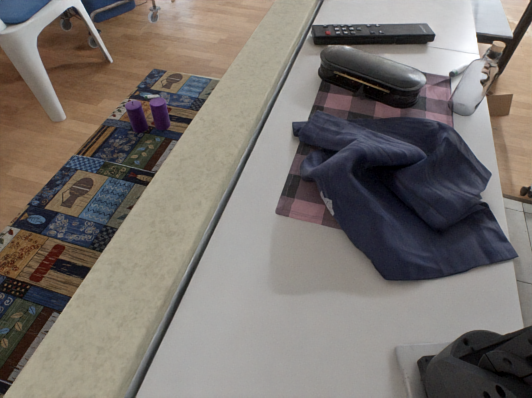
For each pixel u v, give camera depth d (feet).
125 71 6.574
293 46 1.985
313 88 1.820
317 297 1.106
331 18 2.336
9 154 5.140
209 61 6.842
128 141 3.174
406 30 2.117
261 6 8.457
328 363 0.982
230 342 1.014
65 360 0.909
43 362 0.905
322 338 1.026
